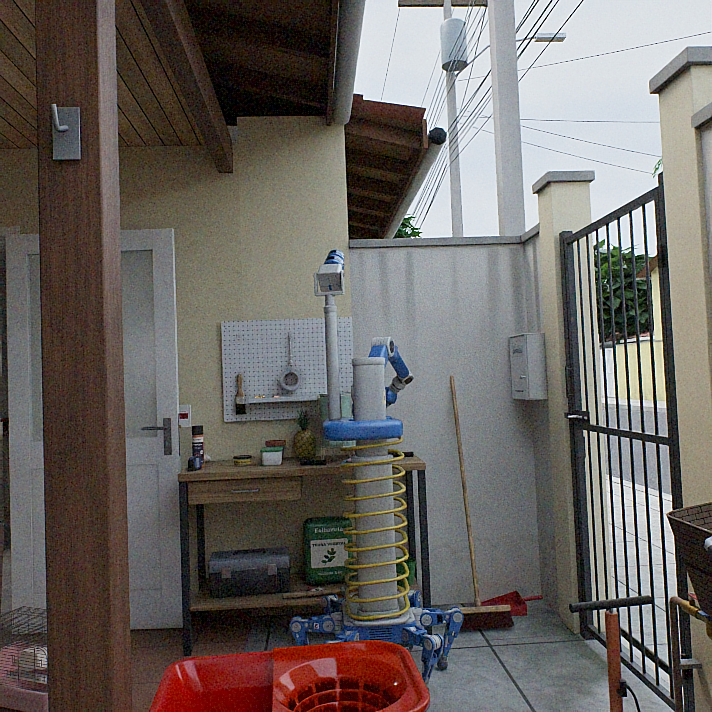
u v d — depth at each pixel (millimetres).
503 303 3828
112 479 1277
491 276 3831
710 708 2113
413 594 3165
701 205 2074
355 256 3787
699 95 2090
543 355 3508
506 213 4418
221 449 3692
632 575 4153
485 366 3805
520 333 3826
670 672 2414
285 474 3204
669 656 2416
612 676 2019
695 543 1302
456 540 3750
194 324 3714
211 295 3727
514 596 3730
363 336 3769
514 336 3674
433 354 3790
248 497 3218
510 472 3787
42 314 1263
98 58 1293
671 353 2303
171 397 3556
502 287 3832
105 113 1319
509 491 3781
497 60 4462
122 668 1296
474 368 3801
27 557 3526
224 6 3000
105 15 1343
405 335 3785
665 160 2259
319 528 3437
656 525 5436
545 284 3457
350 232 6520
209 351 3712
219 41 3339
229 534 3674
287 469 3206
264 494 3223
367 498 2718
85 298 1269
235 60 3512
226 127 3519
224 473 3187
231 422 3702
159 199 3733
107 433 1262
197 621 3615
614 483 7502
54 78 1284
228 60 3529
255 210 3764
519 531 3775
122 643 1302
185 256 3728
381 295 3786
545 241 3434
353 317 3771
